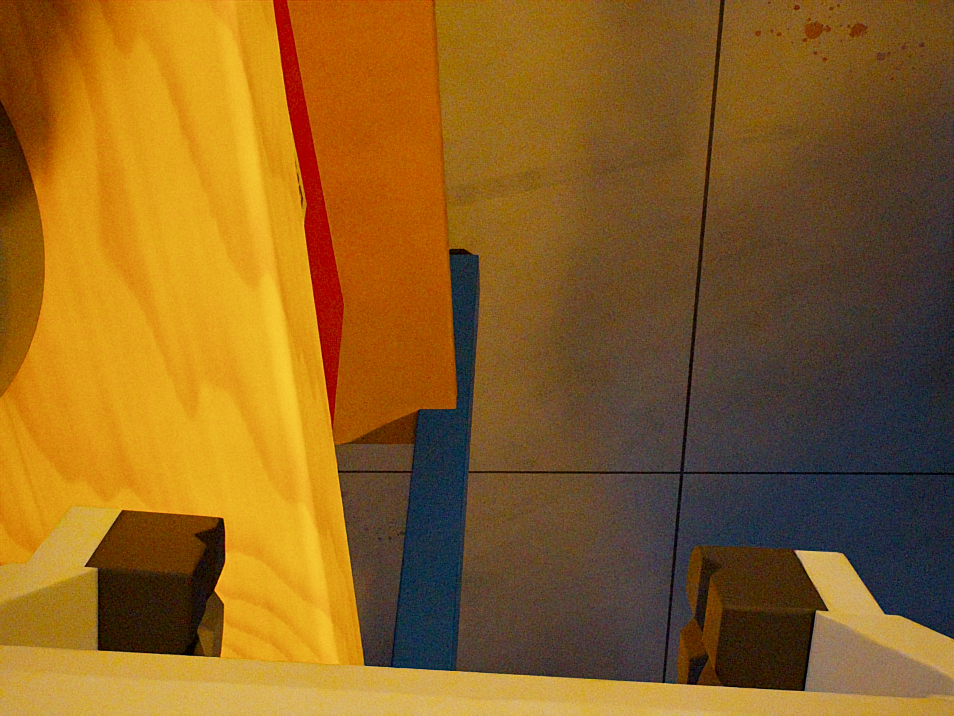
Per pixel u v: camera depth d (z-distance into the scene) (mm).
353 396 1096
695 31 1126
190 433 246
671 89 1160
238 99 202
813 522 1491
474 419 1410
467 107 1178
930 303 1296
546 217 1247
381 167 958
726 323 1319
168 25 195
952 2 1102
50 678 83
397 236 995
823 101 1163
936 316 1305
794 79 1151
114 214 216
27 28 196
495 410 1401
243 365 235
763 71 1147
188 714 80
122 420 244
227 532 262
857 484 1452
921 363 1343
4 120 203
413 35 893
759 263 1273
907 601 1568
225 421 243
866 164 1201
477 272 1241
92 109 204
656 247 1265
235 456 249
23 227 211
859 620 121
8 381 234
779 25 1120
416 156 952
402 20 886
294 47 890
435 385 1086
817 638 123
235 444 247
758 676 125
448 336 1054
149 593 122
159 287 225
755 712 85
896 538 1502
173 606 122
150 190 213
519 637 1632
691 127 1183
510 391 1384
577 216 1246
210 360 234
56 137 207
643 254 1270
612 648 1640
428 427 1086
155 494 256
